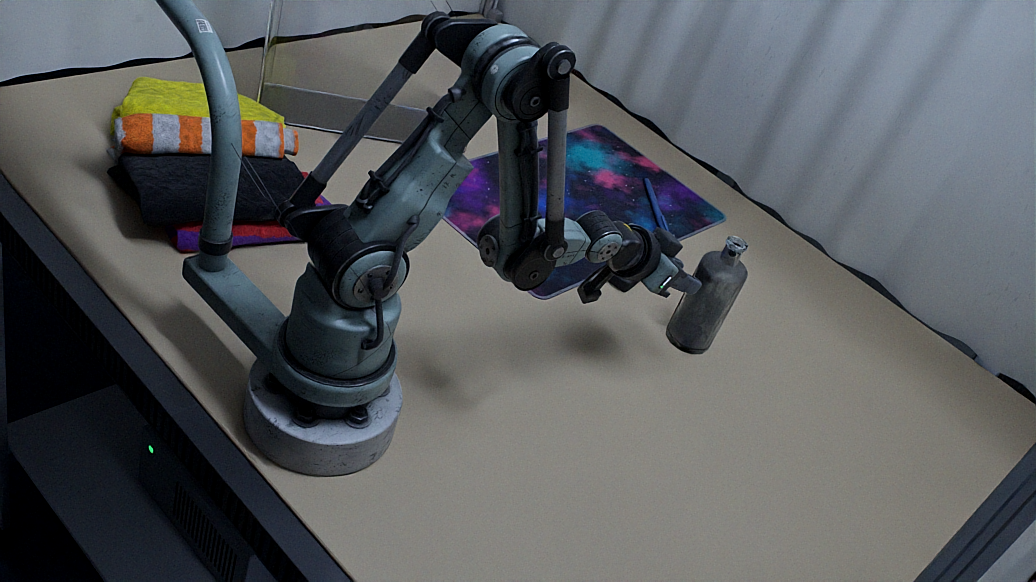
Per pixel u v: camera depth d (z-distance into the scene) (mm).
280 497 931
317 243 868
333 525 920
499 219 970
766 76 1521
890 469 1188
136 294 1070
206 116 1232
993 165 1329
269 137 1197
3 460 1622
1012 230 1335
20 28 1266
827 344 1344
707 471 1103
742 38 1518
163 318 1055
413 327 1149
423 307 1179
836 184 1488
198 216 1117
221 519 1457
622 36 1667
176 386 995
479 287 1235
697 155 1633
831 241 1515
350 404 925
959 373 1377
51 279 1073
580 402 1131
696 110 1606
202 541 1517
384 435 966
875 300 1459
